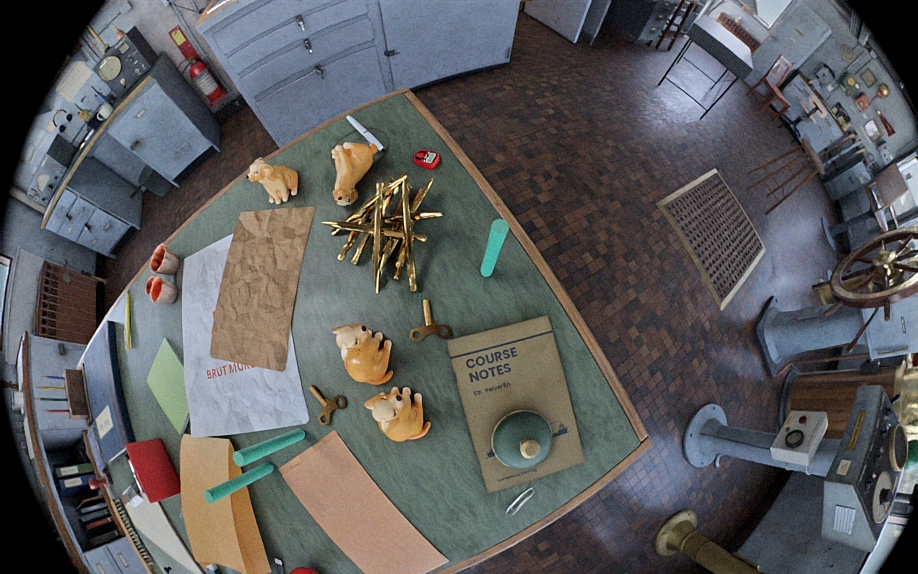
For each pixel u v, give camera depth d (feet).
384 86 4.273
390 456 0.997
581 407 1.085
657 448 3.748
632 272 4.317
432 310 1.125
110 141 2.144
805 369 4.290
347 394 1.034
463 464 1.011
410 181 1.239
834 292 2.276
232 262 1.093
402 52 3.686
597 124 5.002
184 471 0.753
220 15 1.277
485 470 0.993
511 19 3.803
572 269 4.241
